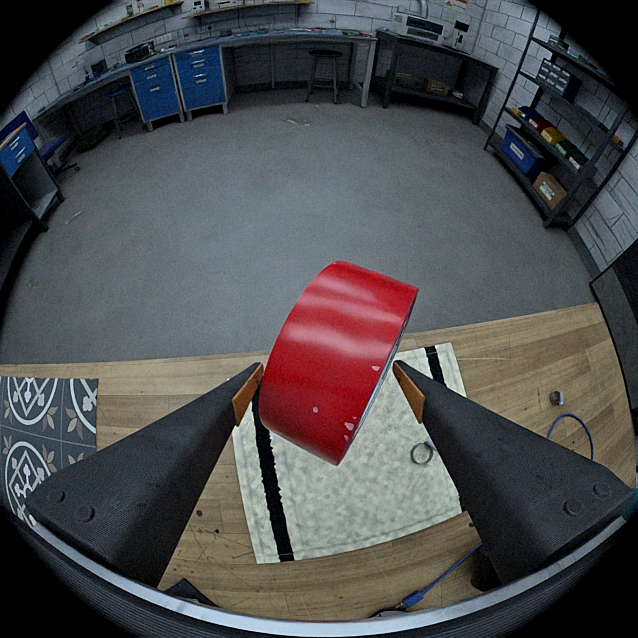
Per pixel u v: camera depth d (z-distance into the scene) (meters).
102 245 1.336
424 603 0.192
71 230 1.404
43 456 0.232
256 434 0.293
